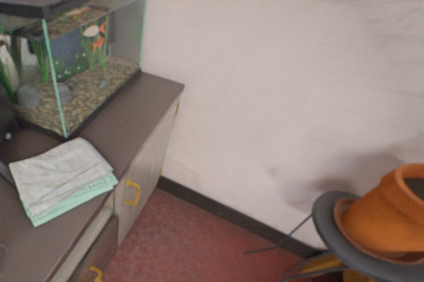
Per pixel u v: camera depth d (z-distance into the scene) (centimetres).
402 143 50.0
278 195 81.0
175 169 103.0
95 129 55.5
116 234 75.4
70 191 43.0
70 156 47.0
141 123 56.9
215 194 100.4
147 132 55.0
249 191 88.0
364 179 59.4
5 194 44.8
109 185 44.8
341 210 53.1
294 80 52.2
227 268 94.0
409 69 42.0
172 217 108.7
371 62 43.2
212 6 50.3
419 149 49.5
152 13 58.9
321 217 52.5
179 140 89.6
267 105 60.7
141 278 92.6
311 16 42.7
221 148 81.2
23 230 40.5
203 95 70.2
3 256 37.6
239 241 101.1
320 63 47.0
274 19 45.9
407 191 38.1
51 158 46.8
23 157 50.5
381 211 42.0
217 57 59.0
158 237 103.0
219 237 102.5
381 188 41.8
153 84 67.6
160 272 93.9
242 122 69.2
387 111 47.2
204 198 104.6
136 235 103.6
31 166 45.1
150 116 58.5
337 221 49.8
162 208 111.5
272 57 51.4
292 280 89.6
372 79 44.8
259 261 95.2
